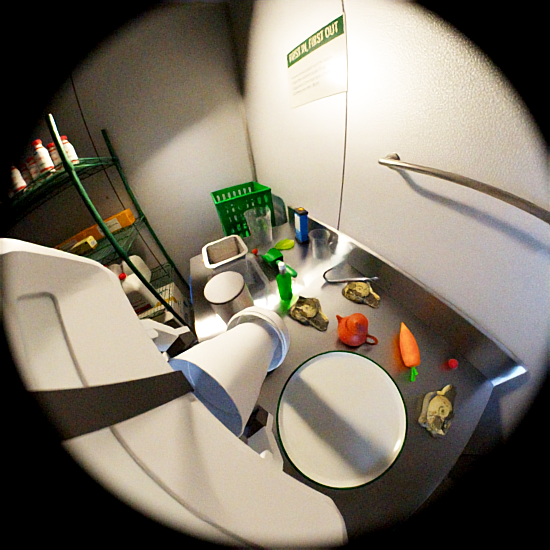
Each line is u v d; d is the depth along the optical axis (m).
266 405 0.280
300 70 0.389
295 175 0.718
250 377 0.091
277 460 0.059
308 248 0.693
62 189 0.530
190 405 0.053
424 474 0.129
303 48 0.326
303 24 0.268
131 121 0.595
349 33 0.211
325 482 0.156
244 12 0.377
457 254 0.267
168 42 0.432
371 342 0.358
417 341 0.334
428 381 0.258
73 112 0.376
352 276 0.539
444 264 0.302
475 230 0.219
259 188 1.010
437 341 0.320
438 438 0.167
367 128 0.334
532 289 0.136
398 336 0.356
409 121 0.244
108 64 0.345
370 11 0.142
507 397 0.168
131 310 0.067
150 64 0.466
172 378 0.056
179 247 1.171
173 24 0.372
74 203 0.612
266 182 1.050
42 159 0.229
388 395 0.255
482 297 0.234
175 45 0.460
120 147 0.636
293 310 0.444
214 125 0.847
